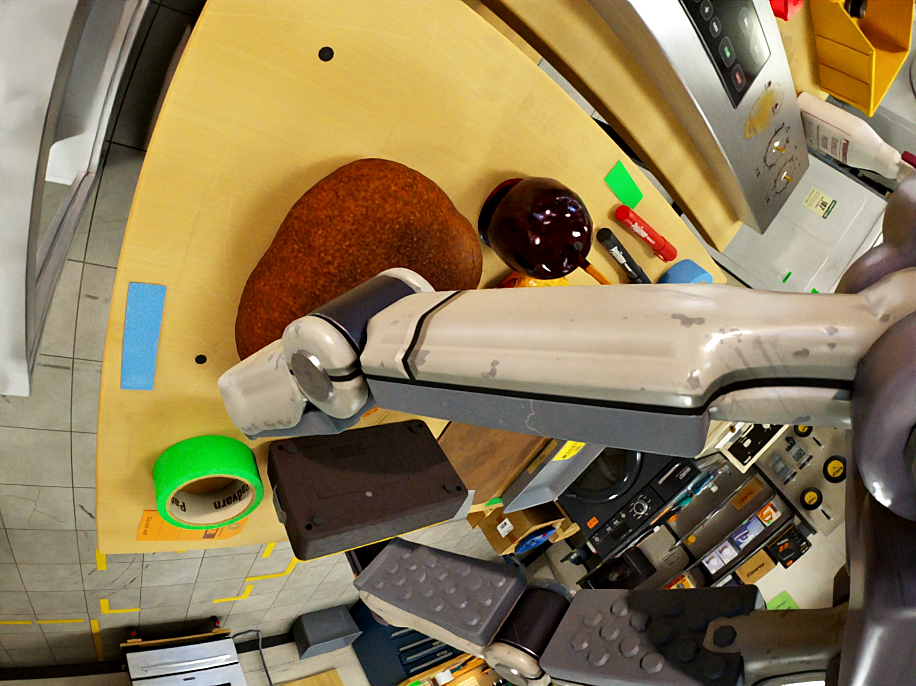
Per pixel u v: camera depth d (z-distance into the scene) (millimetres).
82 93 581
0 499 1133
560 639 57
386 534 386
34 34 184
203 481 375
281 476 360
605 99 360
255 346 257
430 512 399
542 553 5757
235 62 183
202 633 2695
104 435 284
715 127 383
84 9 214
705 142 428
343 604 3572
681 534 4471
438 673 3495
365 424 441
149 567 1862
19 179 241
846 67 423
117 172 827
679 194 517
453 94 256
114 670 2326
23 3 165
